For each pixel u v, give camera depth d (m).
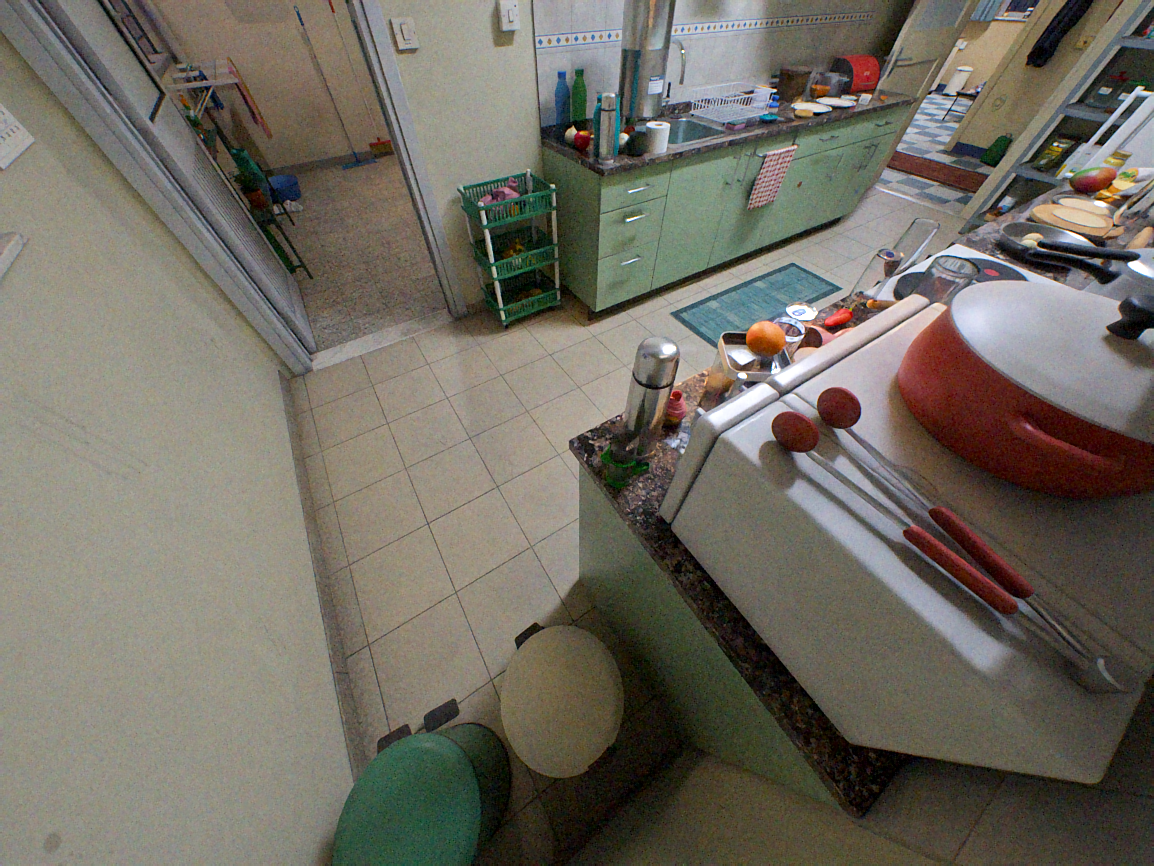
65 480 0.652
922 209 3.416
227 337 1.592
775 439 0.368
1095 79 2.446
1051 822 0.264
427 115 1.613
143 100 1.442
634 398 0.552
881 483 0.336
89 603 0.595
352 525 1.522
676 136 2.194
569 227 2.075
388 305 2.506
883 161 3.534
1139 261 0.801
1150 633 0.257
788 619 0.407
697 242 2.315
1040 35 3.551
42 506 0.597
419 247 3.018
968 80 6.295
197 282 1.567
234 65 3.182
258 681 0.849
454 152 1.763
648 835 0.722
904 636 0.283
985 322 0.325
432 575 1.395
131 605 0.658
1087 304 0.327
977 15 5.786
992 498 0.325
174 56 3.218
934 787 0.360
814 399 0.401
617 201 1.792
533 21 1.584
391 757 0.750
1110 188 1.388
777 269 2.745
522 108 1.790
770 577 0.401
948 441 0.352
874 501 0.308
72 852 0.440
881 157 2.792
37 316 0.754
